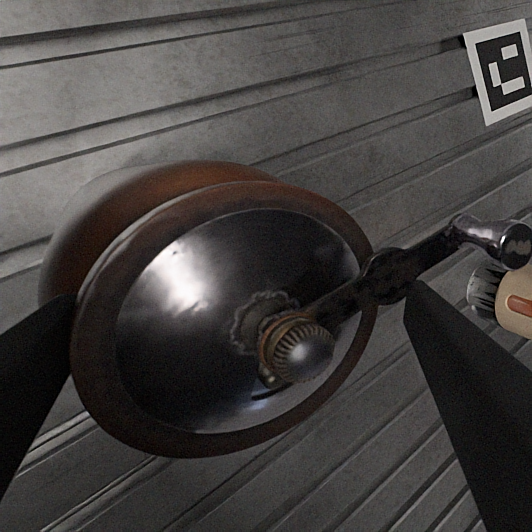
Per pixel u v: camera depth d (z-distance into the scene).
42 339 0.075
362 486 0.297
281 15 0.250
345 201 0.285
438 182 0.322
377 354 0.297
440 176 0.323
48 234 0.182
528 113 0.387
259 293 0.098
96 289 0.083
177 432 0.094
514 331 0.317
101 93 0.190
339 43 0.262
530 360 0.415
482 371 0.084
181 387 0.091
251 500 0.247
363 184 0.280
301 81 0.260
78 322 0.082
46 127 0.180
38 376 0.073
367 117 0.279
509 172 0.392
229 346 0.095
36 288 0.181
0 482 0.064
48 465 0.188
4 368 0.066
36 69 0.176
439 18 0.312
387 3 0.296
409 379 0.318
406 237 0.314
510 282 0.316
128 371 0.086
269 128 0.239
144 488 0.212
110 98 0.193
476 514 0.378
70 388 0.191
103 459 0.200
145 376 0.088
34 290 0.181
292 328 0.088
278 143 0.243
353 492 0.292
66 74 0.182
